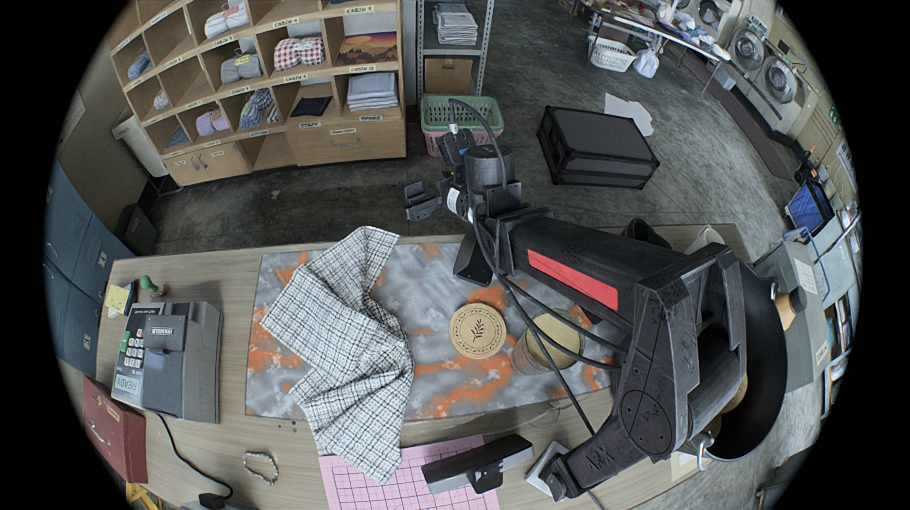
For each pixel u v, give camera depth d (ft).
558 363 1.306
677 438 0.405
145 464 1.016
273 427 1.417
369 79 5.198
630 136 6.208
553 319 1.407
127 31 2.219
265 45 3.773
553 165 6.382
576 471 0.959
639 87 9.460
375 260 1.962
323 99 5.354
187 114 4.391
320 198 5.924
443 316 1.823
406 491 1.317
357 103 5.087
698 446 0.795
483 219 1.257
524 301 1.898
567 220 6.022
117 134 3.658
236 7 3.016
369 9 3.475
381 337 1.625
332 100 5.400
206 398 1.300
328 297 1.719
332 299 1.700
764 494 2.435
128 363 1.108
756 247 6.206
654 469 1.371
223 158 5.257
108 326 1.468
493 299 1.893
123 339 1.193
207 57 3.483
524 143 7.050
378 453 1.396
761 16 8.183
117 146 3.959
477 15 11.451
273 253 1.945
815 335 1.036
